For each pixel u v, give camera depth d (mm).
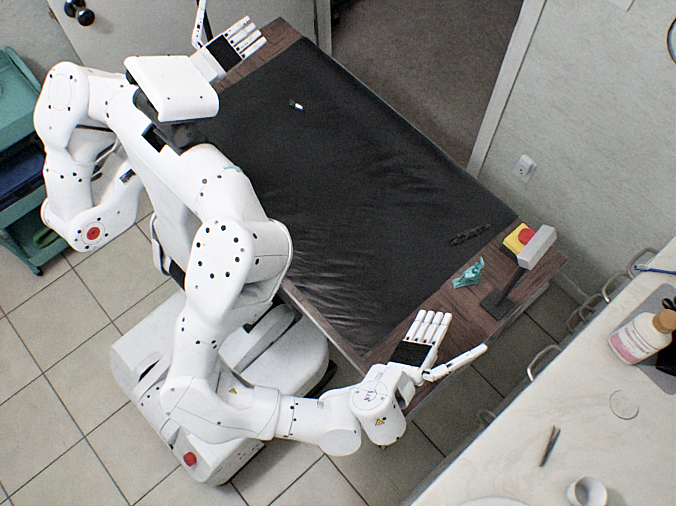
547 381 1222
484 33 2812
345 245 1417
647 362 1233
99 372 2121
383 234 1428
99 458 1990
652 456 1152
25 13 1809
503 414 1196
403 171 1507
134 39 1835
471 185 1474
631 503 1116
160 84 818
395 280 1374
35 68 1967
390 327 1324
